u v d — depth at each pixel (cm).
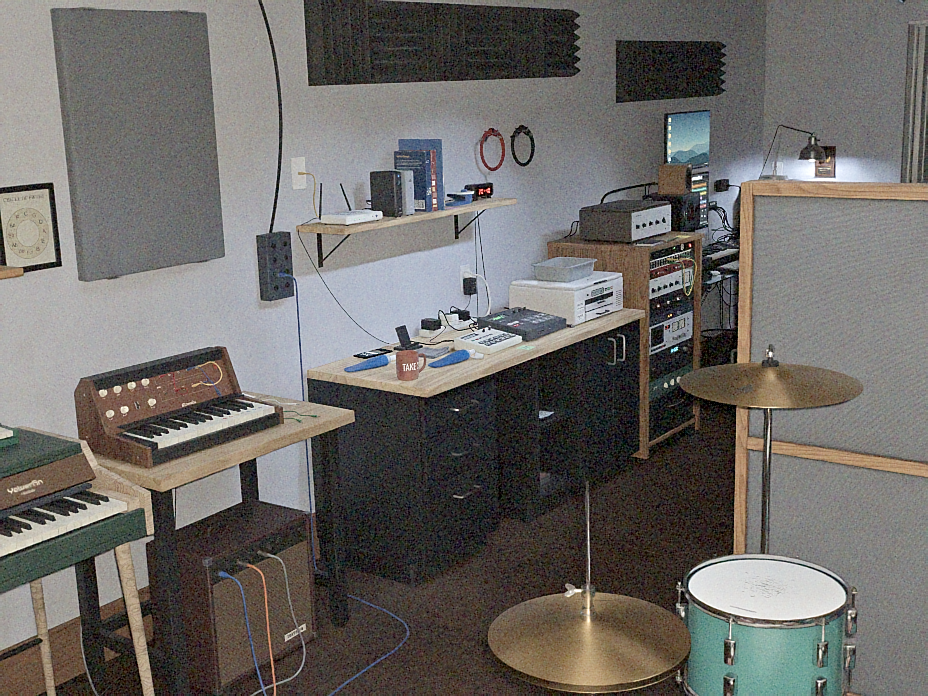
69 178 356.3
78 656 377.8
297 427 372.6
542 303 515.8
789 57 753.2
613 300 532.2
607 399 524.6
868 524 309.5
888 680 314.8
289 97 427.5
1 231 339.4
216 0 395.8
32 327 352.9
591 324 511.7
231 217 411.3
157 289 388.8
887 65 719.1
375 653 386.5
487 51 513.9
